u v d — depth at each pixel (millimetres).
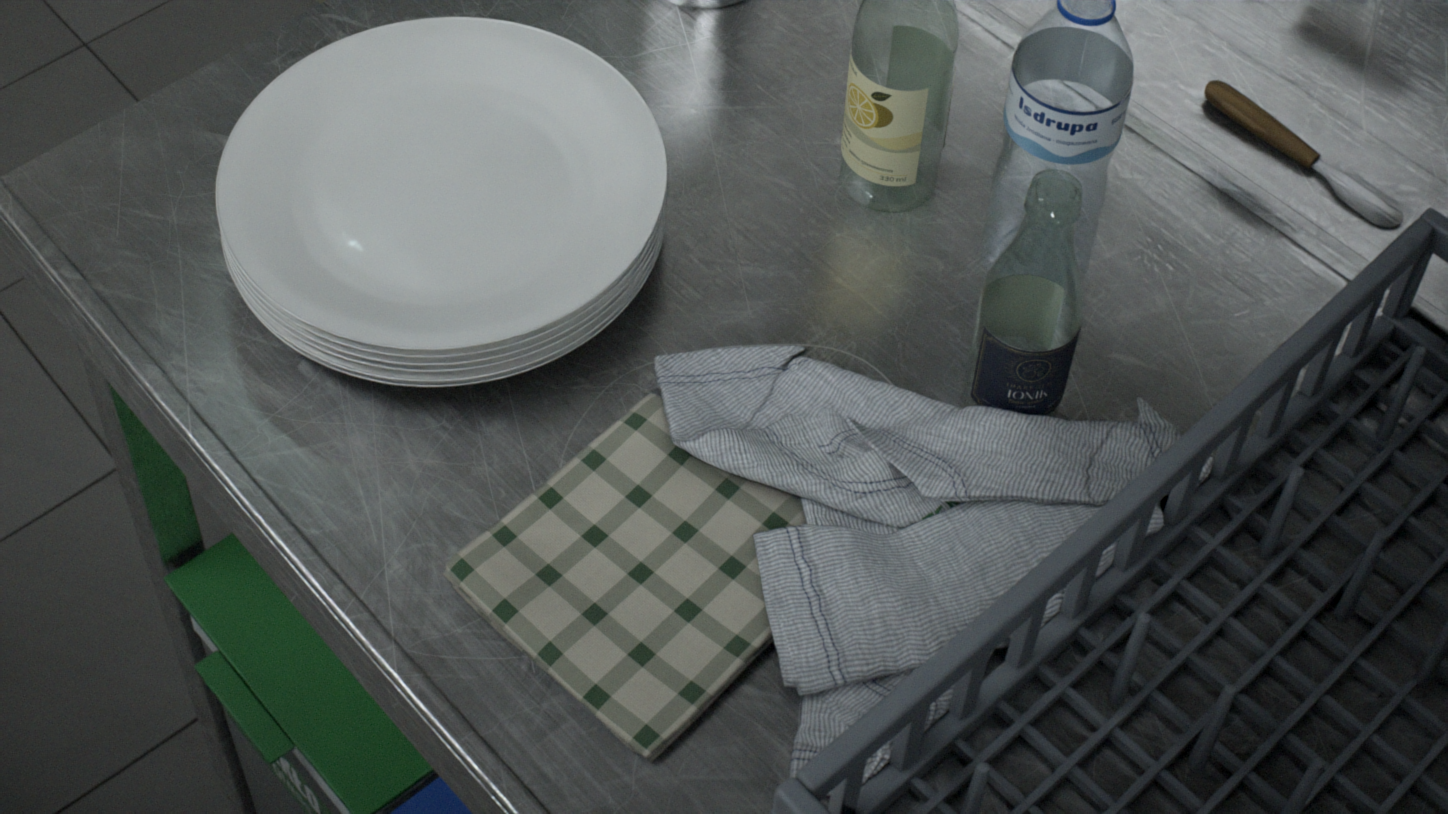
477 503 1037
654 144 1154
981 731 932
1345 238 1157
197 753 1834
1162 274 1142
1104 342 1106
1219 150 1214
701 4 1317
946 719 918
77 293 1138
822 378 1075
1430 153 1187
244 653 1402
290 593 1041
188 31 2590
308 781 1421
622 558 1002
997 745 912
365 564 1011
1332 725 924
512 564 996
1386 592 978
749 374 1092
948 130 1233
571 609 977
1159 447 1038
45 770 1820
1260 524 1001
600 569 997
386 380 1069
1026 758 920
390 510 1035
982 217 1179
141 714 1865
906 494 1014
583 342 1085
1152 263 1148
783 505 1019
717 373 1094
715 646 961
